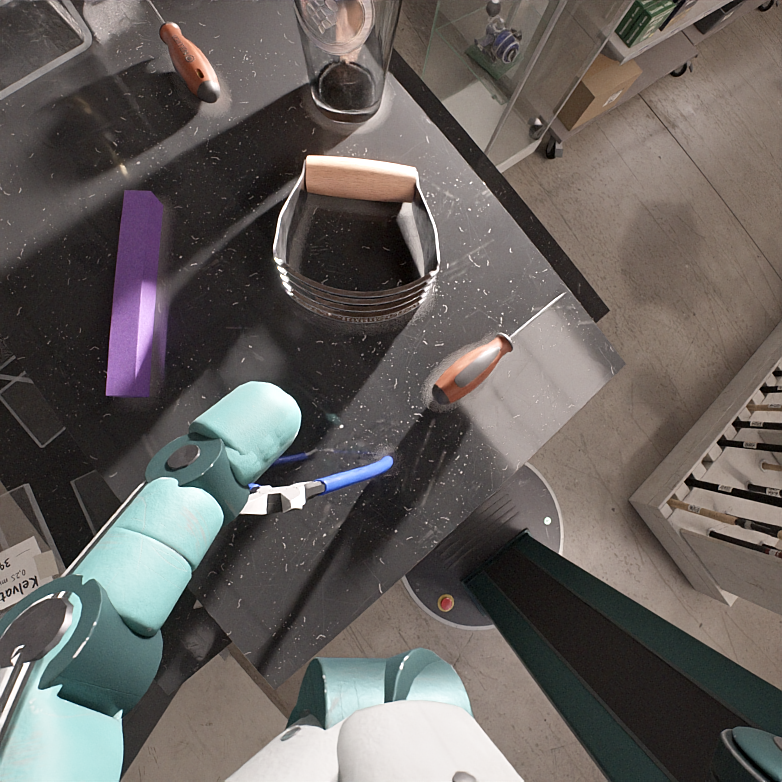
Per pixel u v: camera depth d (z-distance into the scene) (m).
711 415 1.453
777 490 1.217
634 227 1.564
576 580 0.760
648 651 0.530
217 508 0.074
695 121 1.725
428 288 0.269
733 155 1.742
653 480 1.379
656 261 1.561
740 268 1.647
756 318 1.625
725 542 1.087
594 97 1.249
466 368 0.266
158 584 0.059
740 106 1.805
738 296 1.622
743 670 0.431
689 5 1.078
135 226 0.246
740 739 0.159
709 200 1.668
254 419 0.085
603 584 0.705
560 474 1.357
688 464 1.315
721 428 1.347
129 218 0.246
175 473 0.072
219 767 0.786
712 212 1.661
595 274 1.496
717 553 1.136
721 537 1.222
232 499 0.080
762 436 1.354
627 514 1.384
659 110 1.690
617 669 0.534
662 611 1.359
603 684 0.525
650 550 1.382
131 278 0.242
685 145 1.689
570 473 1.364
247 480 0.084
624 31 1.058
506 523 1.045
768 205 1.740
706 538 1.146
